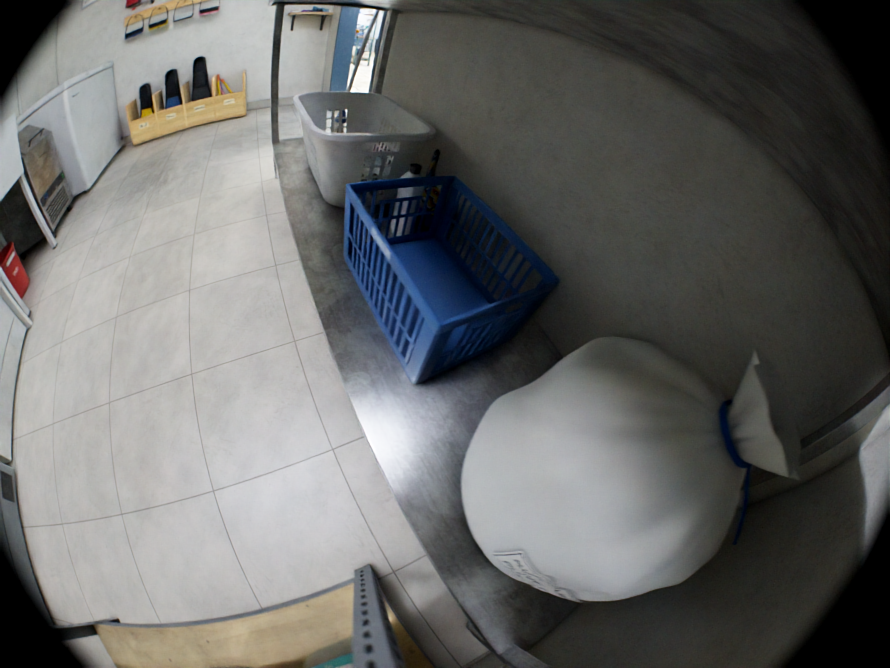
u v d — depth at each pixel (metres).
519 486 0.295
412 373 0.551
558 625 0.405
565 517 0.225
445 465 0.496
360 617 0.229
